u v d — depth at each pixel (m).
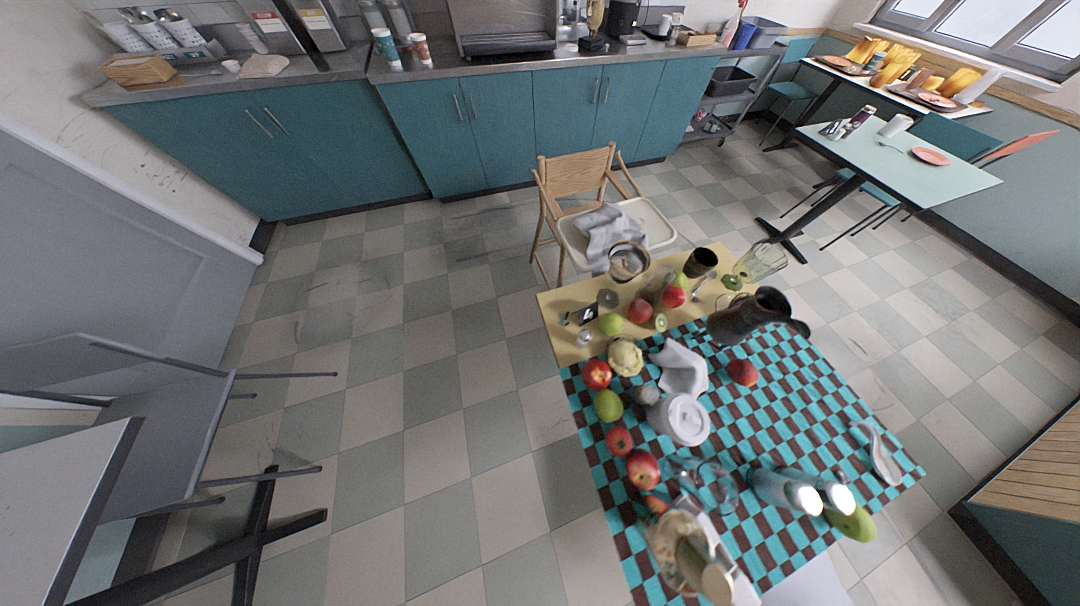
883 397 1.275
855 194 2.241
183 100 1.062
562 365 0.598
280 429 1.100
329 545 0.908
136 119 1.057
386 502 0.982
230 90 1.077
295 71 1.133
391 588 0.856
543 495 1.016
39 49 0.903
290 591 0.839
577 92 1.528
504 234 1.805
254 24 1.223
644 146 2.074
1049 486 0.865
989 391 1.306
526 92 1.433
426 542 0.925
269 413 1.132
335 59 1.230
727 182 2.261
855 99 2.250
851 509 0.381
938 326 1.518
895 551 0.952
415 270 1.604
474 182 1.819
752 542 0.436
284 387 1.195
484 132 1.543
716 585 0.254
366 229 1.781
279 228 1.756
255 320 1.375
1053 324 1.554
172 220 1.197
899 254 1.847
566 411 1.191
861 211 2.110
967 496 1.045
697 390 0.548
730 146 2.617
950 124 1.375
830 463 0.505
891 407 1.249
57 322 0.808
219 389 0.782
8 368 0.544
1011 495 0.897
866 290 1.651
